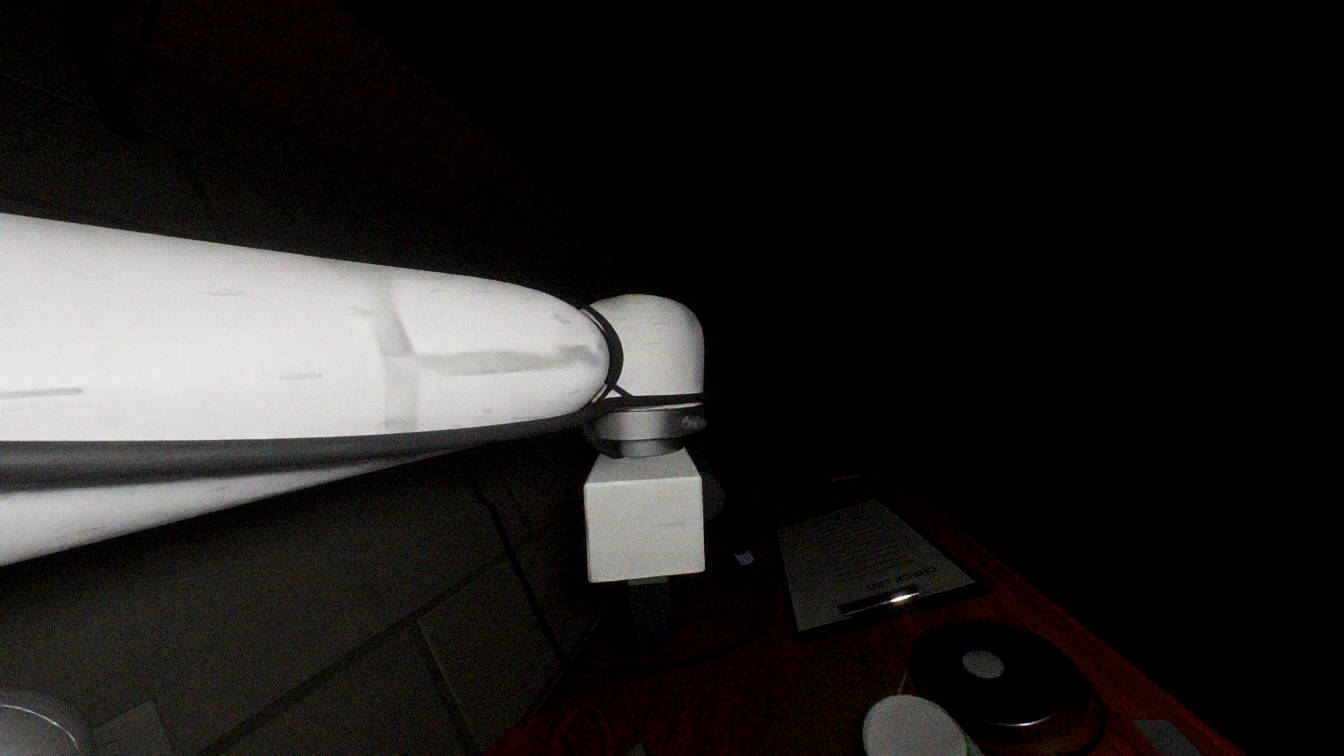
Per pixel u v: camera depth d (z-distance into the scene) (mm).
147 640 269
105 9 469
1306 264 1790
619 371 155
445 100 732
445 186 933
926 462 2439
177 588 293
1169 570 1111
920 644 325
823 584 484
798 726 307
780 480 1036
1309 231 1811
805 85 2098
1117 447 1438
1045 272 2304
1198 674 834
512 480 659
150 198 439
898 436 2478
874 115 2533
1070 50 2195
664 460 191
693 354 201
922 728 195
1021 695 254
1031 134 2151
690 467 177
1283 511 1170
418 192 920
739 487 1125
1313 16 1461
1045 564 1313
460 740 385
